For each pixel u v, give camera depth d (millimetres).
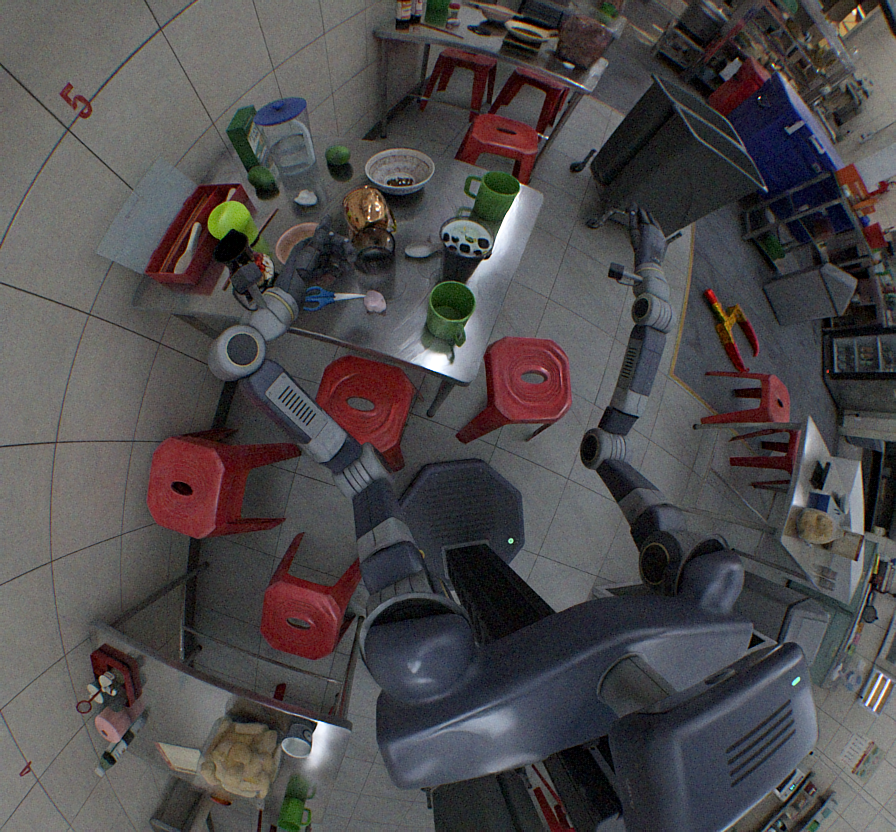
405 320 558
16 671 304
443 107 784
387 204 428
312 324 534
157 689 686
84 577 590
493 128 595
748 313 1325
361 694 1623
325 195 443
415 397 1288
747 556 1609
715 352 1381
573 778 291
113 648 636
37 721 348
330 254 362
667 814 116
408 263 523
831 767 1029
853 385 1213
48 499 408
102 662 633
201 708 718
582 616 328
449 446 1361
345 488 533
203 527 785
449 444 1358
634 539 497
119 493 685
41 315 201
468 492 1170
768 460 1310
